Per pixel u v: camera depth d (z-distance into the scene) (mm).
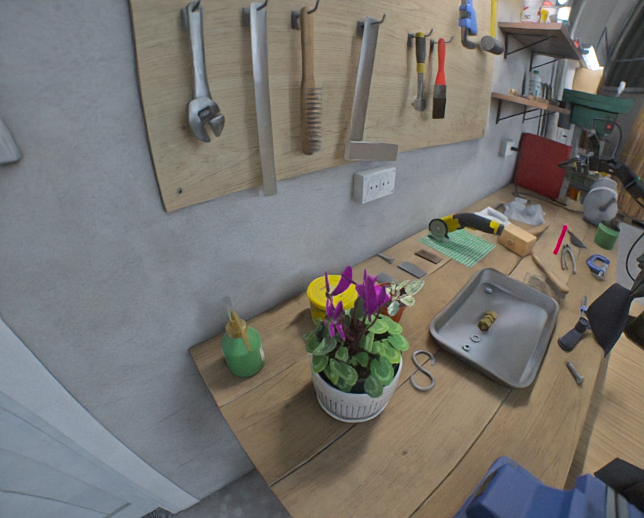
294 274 724
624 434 510
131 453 597
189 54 353
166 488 747
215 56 378
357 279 812
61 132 297
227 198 523
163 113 371
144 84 334
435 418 468
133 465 616
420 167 881
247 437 443
